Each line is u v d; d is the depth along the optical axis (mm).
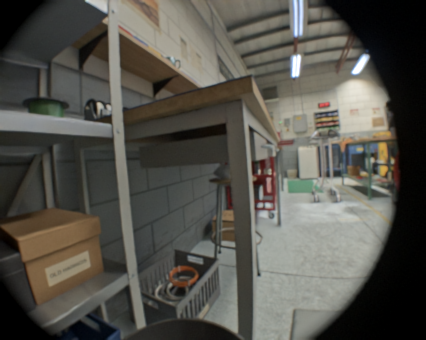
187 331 373
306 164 4828
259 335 690
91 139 655
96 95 853
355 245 1261
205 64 2154
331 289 873
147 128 528
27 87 591
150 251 1122
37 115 291
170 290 1018
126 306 915
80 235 403
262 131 738
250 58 4511
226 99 395
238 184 409
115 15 444
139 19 1146
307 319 132
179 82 1257
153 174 1194
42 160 637
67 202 709
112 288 398
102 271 446
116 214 920
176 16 1599
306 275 1048
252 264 403
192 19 1919
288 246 1453
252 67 4843
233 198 417
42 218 449
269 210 2130
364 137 2700
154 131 517
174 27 1552
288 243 1504
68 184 719
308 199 2839
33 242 319
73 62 750
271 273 1131
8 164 538
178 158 725
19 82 566
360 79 4366
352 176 3210
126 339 325
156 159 777
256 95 391
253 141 587
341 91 4662
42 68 621
